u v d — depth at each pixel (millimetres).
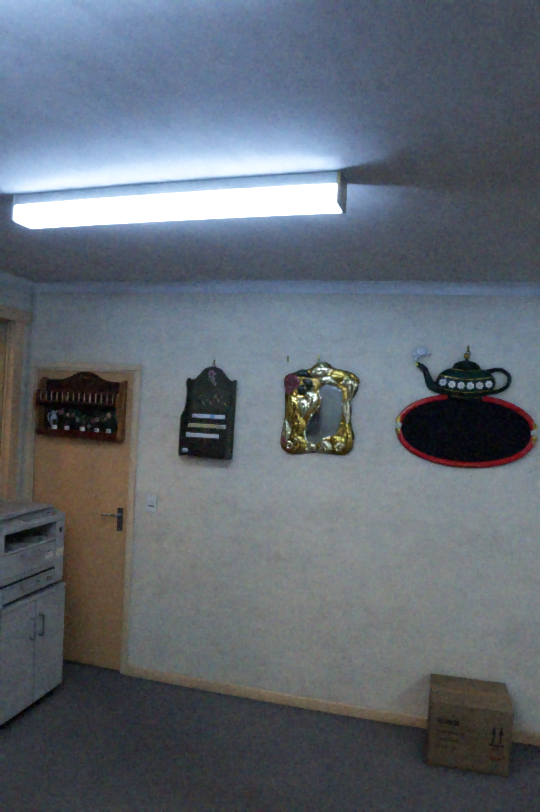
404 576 3556
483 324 3463
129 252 3189
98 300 4099
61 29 1237
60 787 2751
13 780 2771
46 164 2003
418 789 2896
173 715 3505
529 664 3368
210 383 3863
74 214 2236
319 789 2868
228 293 3861
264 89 1455
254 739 3295
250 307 3823
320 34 1218
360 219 2428
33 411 4213
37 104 1578
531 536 3379
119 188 2183
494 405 3424
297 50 1281
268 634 3762
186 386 3864
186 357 3928
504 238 2552
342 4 1118
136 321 4023
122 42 1280
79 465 4131
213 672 3851
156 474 3970
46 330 4201
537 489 3375
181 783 2855
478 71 1313
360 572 3622
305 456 3719
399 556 3565
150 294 4000
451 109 1493
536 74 1304
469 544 3465
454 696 3185
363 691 3606
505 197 2074
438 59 1279
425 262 3052
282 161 1892
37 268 3701
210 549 3867
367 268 3259
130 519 3996
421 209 2261
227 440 3715
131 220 2258
